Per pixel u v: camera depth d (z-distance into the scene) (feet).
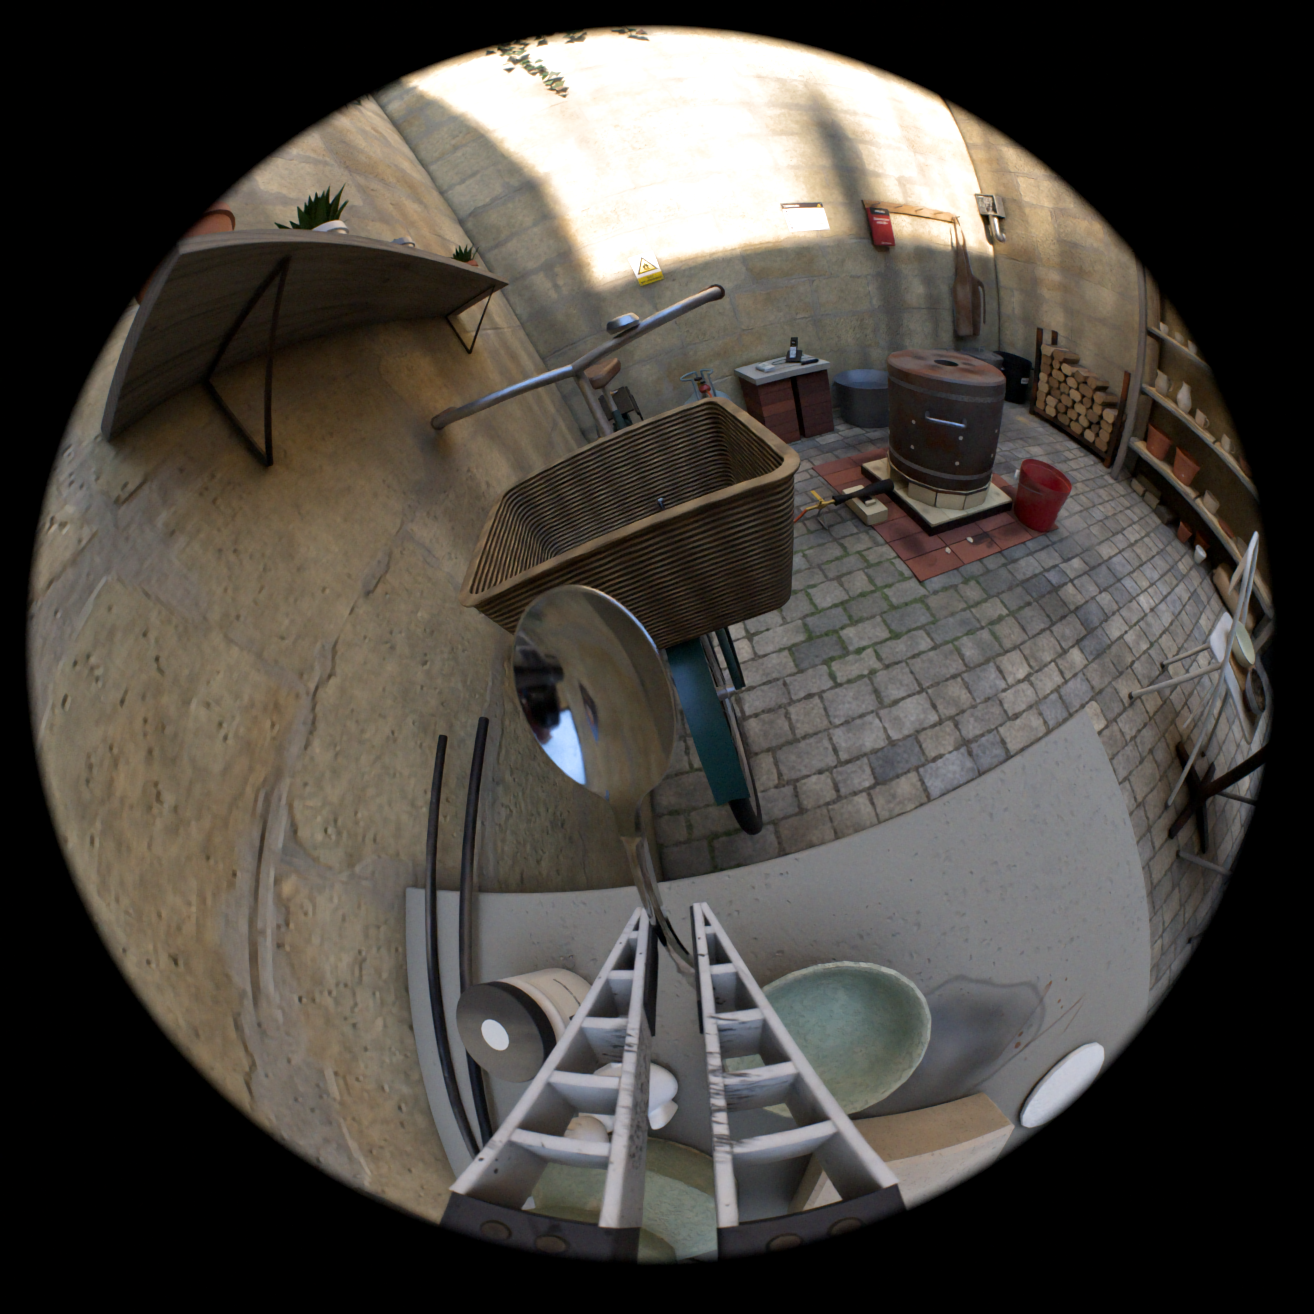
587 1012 0.169
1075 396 2.844
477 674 1.787
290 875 0.544
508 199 2.690
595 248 3.898
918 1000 0.281
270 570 0.766
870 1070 0.249
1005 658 2.812
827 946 0.502
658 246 3.978
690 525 1.009
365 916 0.699
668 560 1.112
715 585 1.244
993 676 2.794
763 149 1.973
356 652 1.095
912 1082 0.213
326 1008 0.374
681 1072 0.406
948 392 2.648
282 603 0.806
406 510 1.539
